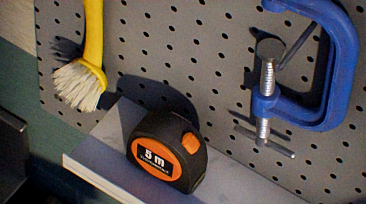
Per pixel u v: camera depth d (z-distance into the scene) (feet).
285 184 2.917
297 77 2.541
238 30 2.547
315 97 2.555
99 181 2.872
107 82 3.097
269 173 2.925
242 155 2.942
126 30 2.839
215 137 2.959
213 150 2.996
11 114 3.834
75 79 2.936
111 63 3.007
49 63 3.225
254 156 2.909
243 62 2.628
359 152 2.607
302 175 2.834
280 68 2.169
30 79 3.547
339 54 2.259
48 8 2.997
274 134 2.774
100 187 2.896
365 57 2.341
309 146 2.717
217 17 2.560
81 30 2.976
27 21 3.282
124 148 2.973
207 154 2.851
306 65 2.487
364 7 2.228
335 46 2.274
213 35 2.622
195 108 2.913
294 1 2.250
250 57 2.596
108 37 2.918
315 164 2.760
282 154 2.706
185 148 2.751
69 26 2.999
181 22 2.663
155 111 2.829
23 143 3.838
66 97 3.023
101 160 2.939
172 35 2.728
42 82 3.341
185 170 2.780
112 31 2.884
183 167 2.775
